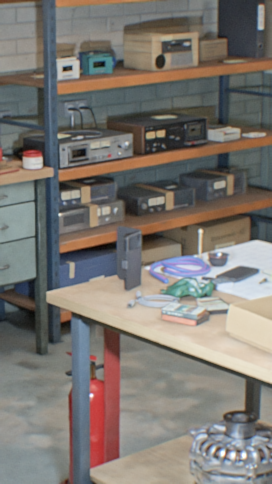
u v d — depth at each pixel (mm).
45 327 5284
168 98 6275
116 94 6053
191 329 3146
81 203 5588
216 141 5939
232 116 6591
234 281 3538
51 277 5376
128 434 4442
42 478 4100
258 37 6037
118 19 5964
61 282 5501
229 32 6178
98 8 5874
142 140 5574
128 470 3670
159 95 6227
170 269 3706
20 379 5025
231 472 3341
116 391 3781
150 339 3255
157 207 5851
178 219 5774
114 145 5464
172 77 5569
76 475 3634
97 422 3818
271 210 6792
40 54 5718
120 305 3365
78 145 5344
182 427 4489
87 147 5358
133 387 4901
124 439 4398
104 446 3809
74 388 3565
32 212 5142
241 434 3405
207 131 5801
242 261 3774
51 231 5318
